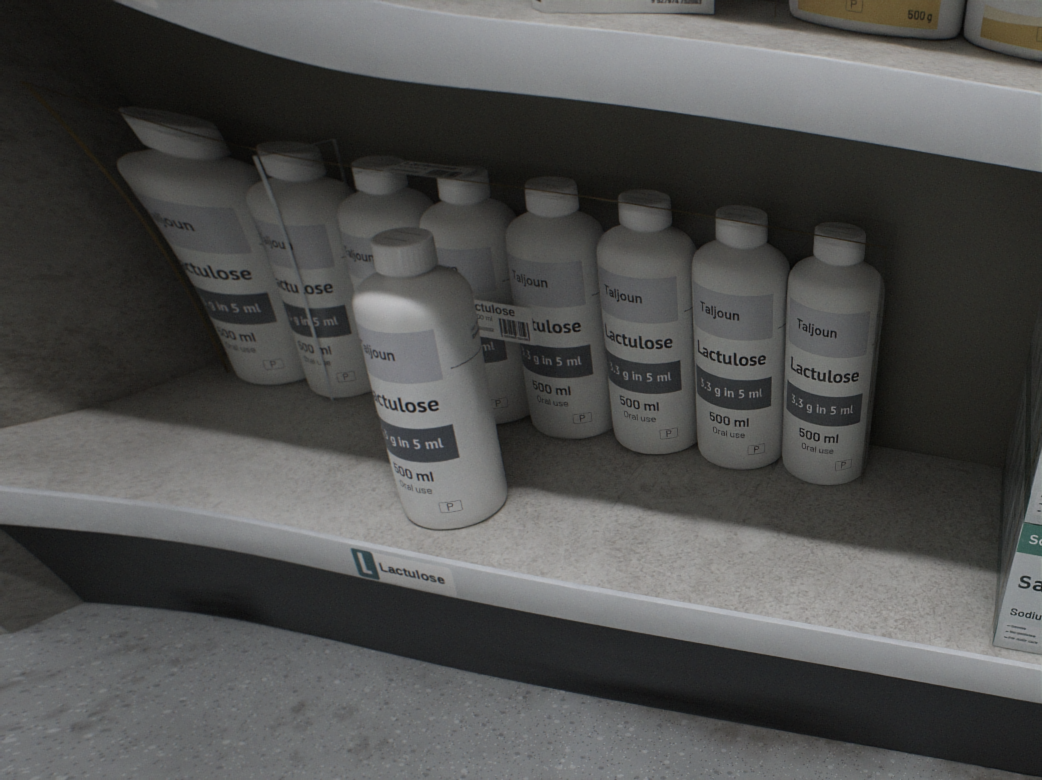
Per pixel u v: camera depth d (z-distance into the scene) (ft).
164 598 2.084
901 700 1.979
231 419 2.069
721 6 1.588
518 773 1.889
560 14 1.291
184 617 2.097
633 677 2.036
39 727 1.845
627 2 1.355
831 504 2.127
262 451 1.981
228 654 2.019
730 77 1.145
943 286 2.097
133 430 1.982
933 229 2.018
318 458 1.990
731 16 1.469
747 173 1.990
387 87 1.945
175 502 1.793
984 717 1.982
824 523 2.058
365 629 2.061
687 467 2.173
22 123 1.931
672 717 2.081
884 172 1.954
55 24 1.977
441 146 2.020
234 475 1.893
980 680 1.775
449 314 1.606
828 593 1.854
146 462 1.891
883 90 1.135
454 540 1.827
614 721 2.047
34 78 1.947
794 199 2.014
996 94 1.123
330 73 1.941
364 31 1.151
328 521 1.814
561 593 1.763
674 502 2.046
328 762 1.822
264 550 1.803
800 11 1.497
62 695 1.904
